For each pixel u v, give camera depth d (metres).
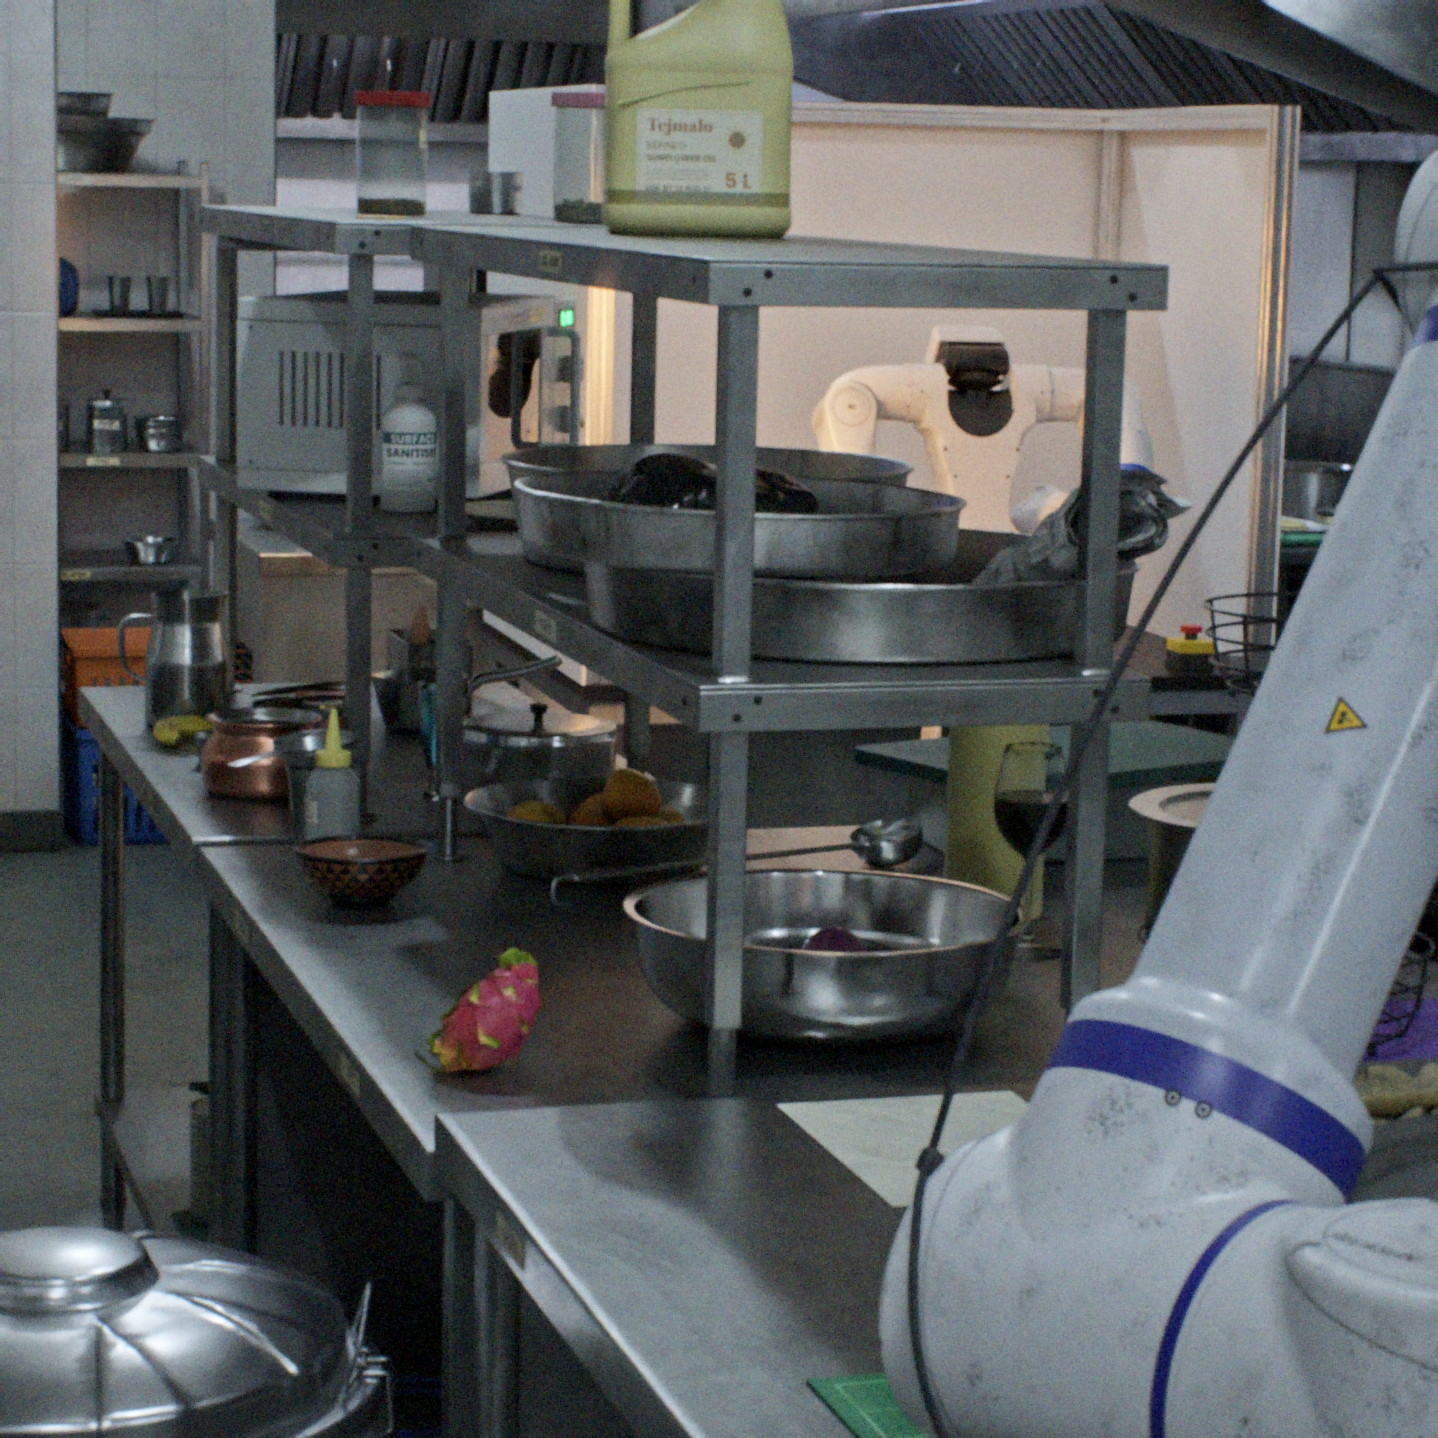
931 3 8.471
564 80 12.669
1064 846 4.194
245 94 10.271
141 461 9.859
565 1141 2.808
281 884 3.972
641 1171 2.729
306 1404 2.837
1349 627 1.711
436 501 4.682
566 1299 2.459
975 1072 3.212
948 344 6.035
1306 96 8.611
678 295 2.998
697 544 3.108
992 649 3.128
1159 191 6.842
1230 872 1.678
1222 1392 1.519
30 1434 2.702
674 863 3.966
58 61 10.104
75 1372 2.754
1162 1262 1.566
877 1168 2.751
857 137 6.916
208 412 9.888
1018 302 2.990
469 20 11.956
